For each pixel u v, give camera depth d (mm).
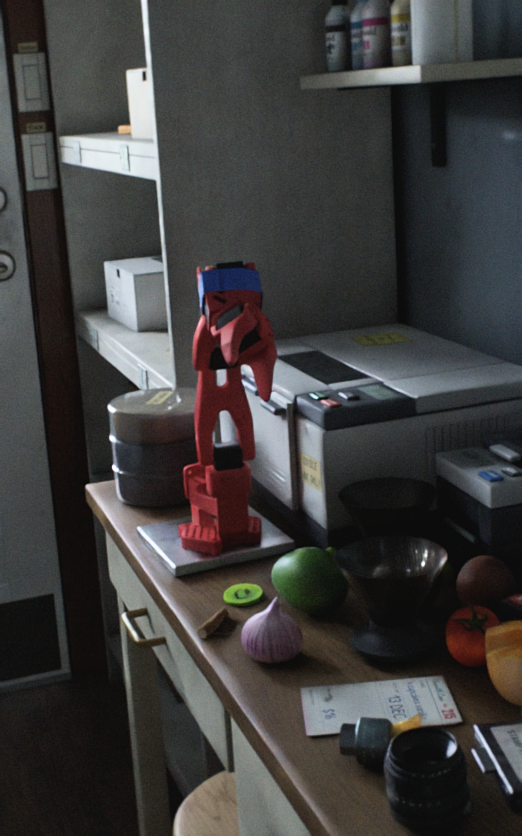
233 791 1641
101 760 2665
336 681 1210
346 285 2035
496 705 1142
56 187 2783
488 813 978
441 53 1516
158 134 1883
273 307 2001
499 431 1557
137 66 2721
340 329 2048
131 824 2423
